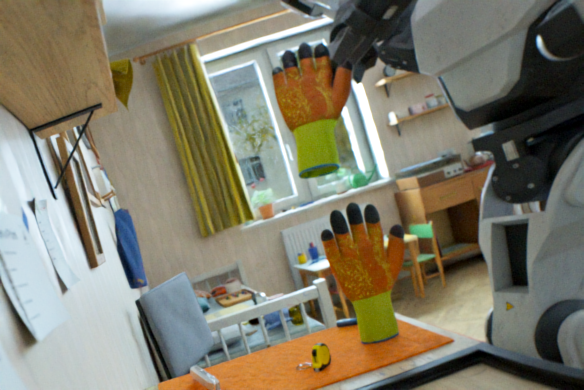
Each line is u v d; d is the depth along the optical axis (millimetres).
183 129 4016
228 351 2421
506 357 649
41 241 730
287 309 2522
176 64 3836
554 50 692
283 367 973
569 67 872
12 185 665
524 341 1003
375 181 4296
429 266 4206
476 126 1022
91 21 582
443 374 705
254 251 4242
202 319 2149
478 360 701
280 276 4274
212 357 2414
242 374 1014
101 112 1016
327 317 2272
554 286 975
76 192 1167
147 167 4142
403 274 4227
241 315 2285
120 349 1244
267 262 4256
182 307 2043
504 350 670
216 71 4152
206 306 3402
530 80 889
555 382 579
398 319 1008
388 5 704
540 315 977
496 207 1068
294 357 1007
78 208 1173
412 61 1120
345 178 4282
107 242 1998
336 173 4151
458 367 703
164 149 4112
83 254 1147
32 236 682
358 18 719
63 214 1043
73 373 652
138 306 1874
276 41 4109
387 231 4178
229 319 2290
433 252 3793
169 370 1884
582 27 672
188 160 3945
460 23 925
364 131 4220
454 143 4022
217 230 4114
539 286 969
